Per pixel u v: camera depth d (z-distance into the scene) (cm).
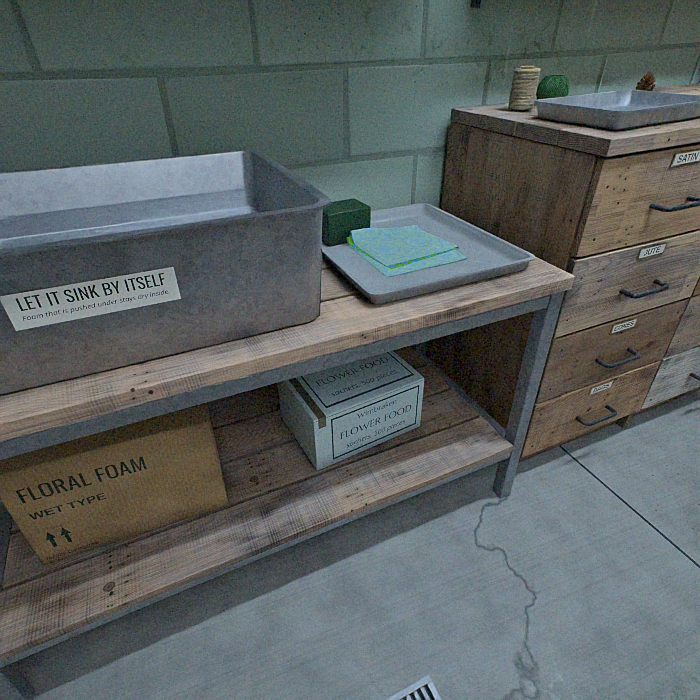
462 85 120.3
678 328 128.3
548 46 125.0
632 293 106.0
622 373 128.9
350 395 108.6
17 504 83.3
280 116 105.8
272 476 109.6
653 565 113.0
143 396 66.5
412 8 106.2
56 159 92.8
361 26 103.6
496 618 103.1
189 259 64.3
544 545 117.3
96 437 85.8
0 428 60.4
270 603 106.3
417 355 149.7
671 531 120.5
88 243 56.9
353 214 105.1
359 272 95.0
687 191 100.1
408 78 113.6
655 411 157.5
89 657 98.2
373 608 105.1
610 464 138.7
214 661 97.0
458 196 125.5
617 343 119.4
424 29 109.6
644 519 123.3
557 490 131.1
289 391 111.9
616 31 131.4
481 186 116.4
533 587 108.7
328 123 110.9
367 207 106.0
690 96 102.0
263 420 125.5
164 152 99.8
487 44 117.6
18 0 80.1
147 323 67.0
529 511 125.5
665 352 132.8
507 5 114.9
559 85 113.4
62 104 89.0
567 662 96.1
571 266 98.1
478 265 96.9
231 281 68.8
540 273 94.2
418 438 120.2
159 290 64.9
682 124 92.9
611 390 130.4
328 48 103.0
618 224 96.4
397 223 118.8
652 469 137.1
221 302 70.0
